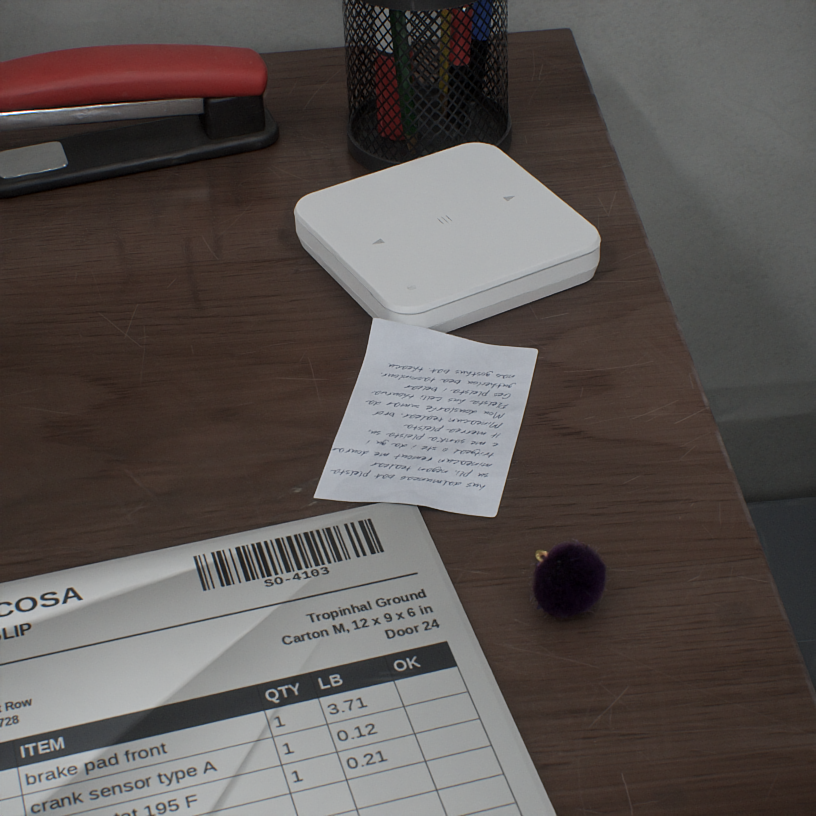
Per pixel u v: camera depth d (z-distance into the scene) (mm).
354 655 713
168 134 1001
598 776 666
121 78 956
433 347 856
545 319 875
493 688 697
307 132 1013
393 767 670
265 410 831
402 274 871
